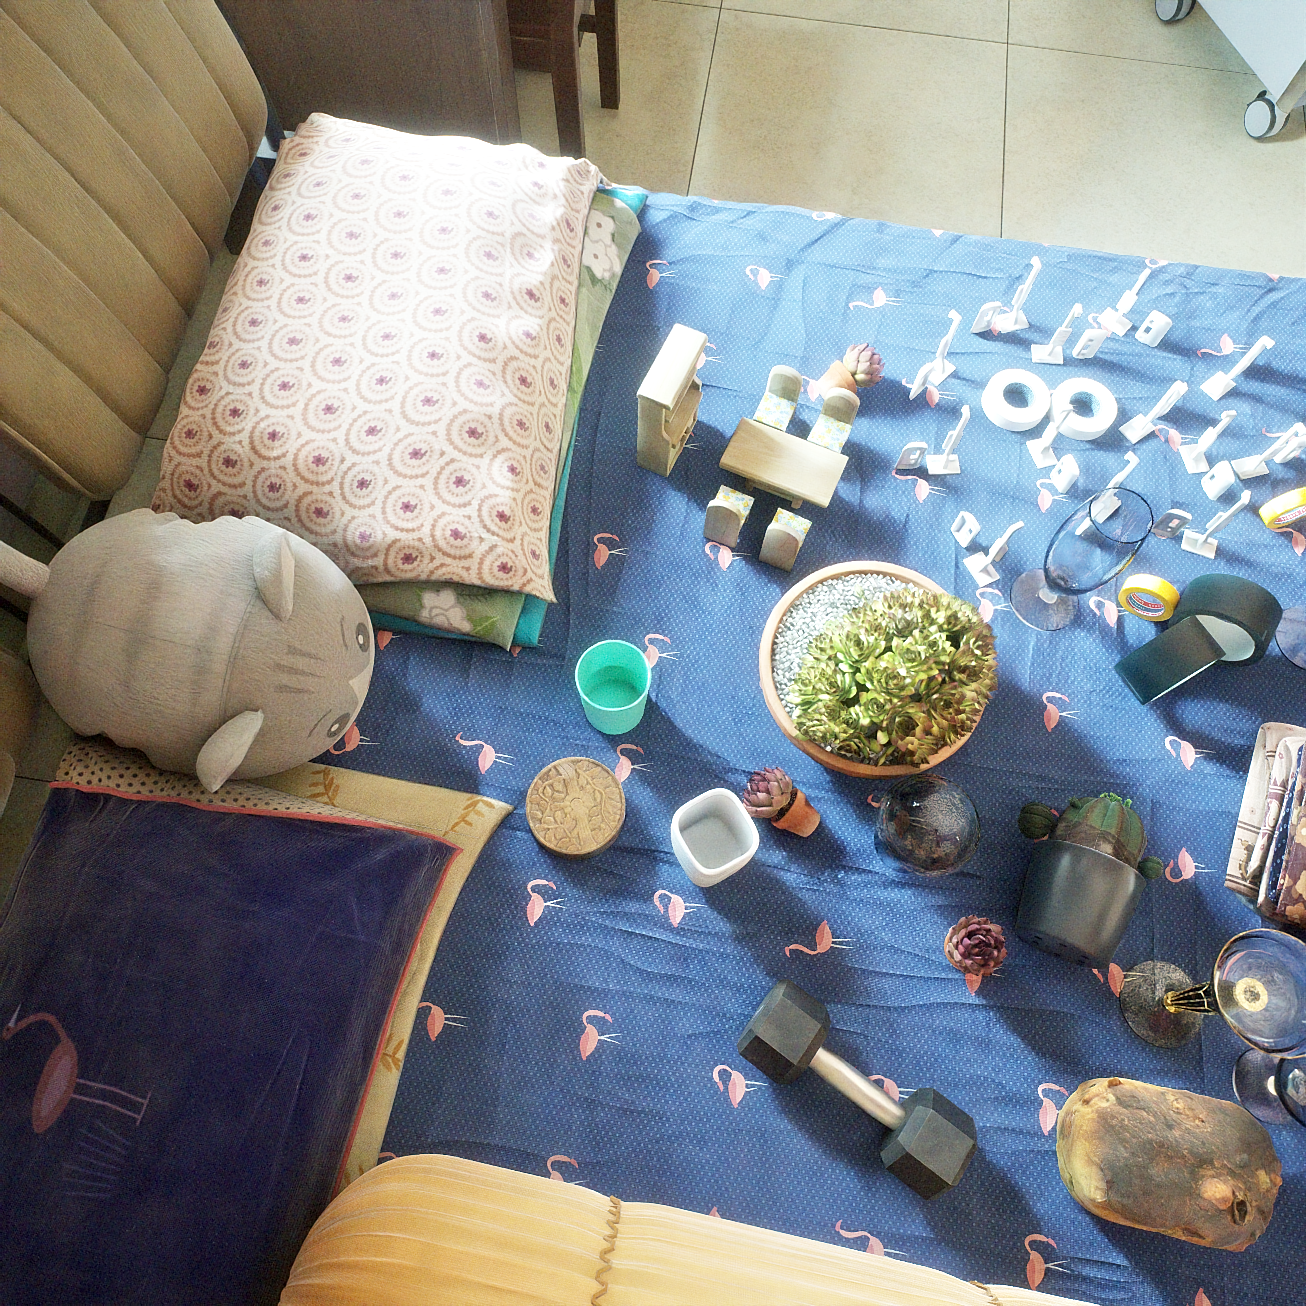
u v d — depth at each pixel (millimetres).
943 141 2041
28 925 889
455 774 1088
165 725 921
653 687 1127
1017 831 1077
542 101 2060
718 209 1372
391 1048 976
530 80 2081
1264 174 2025
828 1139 967
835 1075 943
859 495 1219
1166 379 1287
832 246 1350
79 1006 851
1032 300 1327
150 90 1102
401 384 1055
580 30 1919
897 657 973
